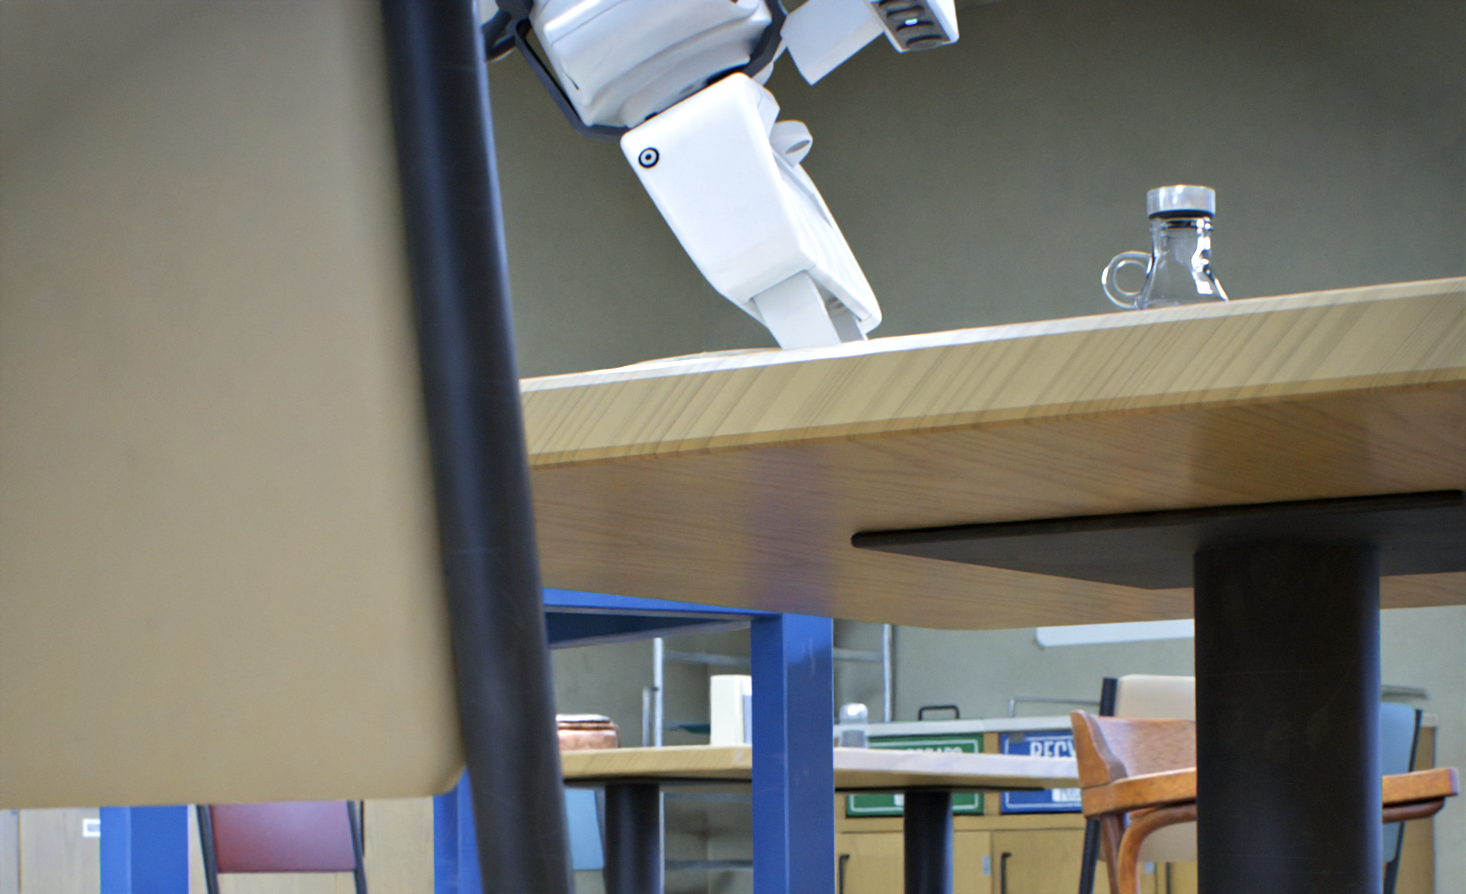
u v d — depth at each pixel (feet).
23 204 2.371
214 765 2.372
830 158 31.654
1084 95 30.041
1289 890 4.486
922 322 31.075
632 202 31.659
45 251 2.368
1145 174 29.689
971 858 28.503
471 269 2.196
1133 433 3.497
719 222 3.957
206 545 2.339
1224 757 4.531
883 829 29.019
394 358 2.237
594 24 4.023
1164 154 29.575
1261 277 29.036
